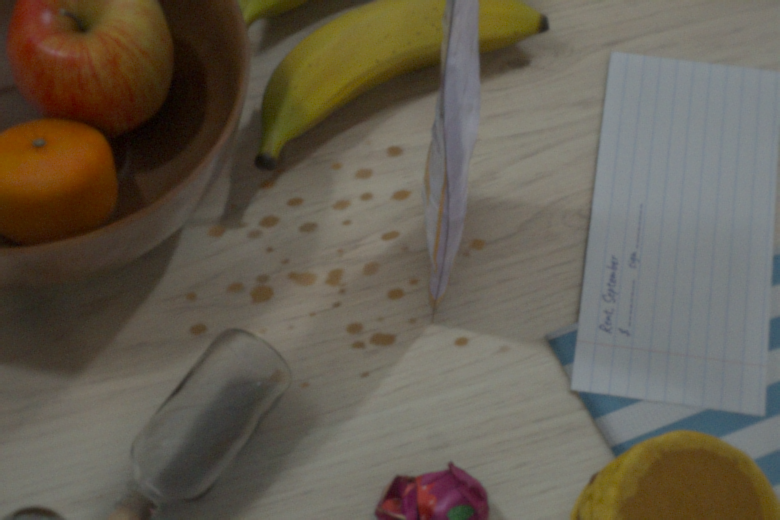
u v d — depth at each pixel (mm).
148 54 872
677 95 949
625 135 934
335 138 934
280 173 921
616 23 978
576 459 835
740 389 854
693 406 849
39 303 877
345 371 858
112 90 868
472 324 874
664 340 868
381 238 900
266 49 965
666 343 867
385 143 932
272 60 961
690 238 900
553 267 892
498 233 903
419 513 813
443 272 851
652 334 869
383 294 882
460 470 819
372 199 913
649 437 839
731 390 853
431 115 943
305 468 830
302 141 932
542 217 909
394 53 929
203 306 877
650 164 924
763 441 839
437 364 861
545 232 904
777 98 949
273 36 970
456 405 849
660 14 982
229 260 892
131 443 836
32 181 846
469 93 775
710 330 871
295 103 905
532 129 939
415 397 851
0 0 945
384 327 872
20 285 831
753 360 862
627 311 876
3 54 941
